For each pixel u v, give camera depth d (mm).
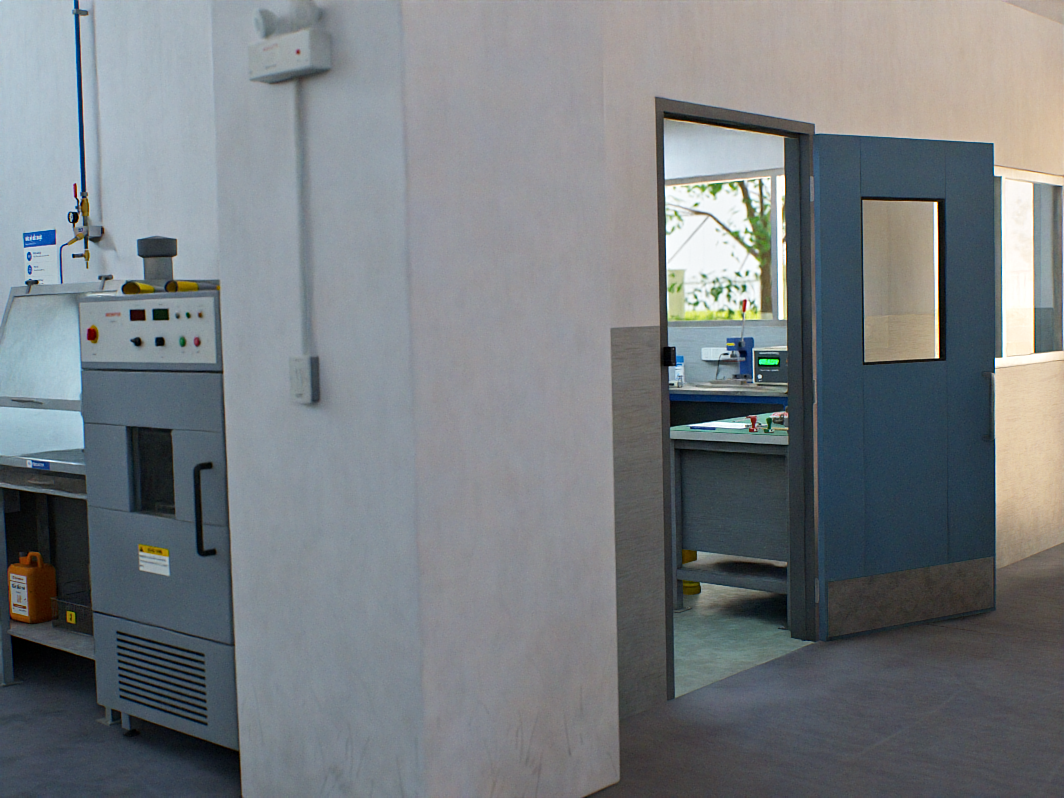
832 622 5603
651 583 4765
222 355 3962
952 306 5852
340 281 3518
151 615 4293
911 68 6176
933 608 5877
